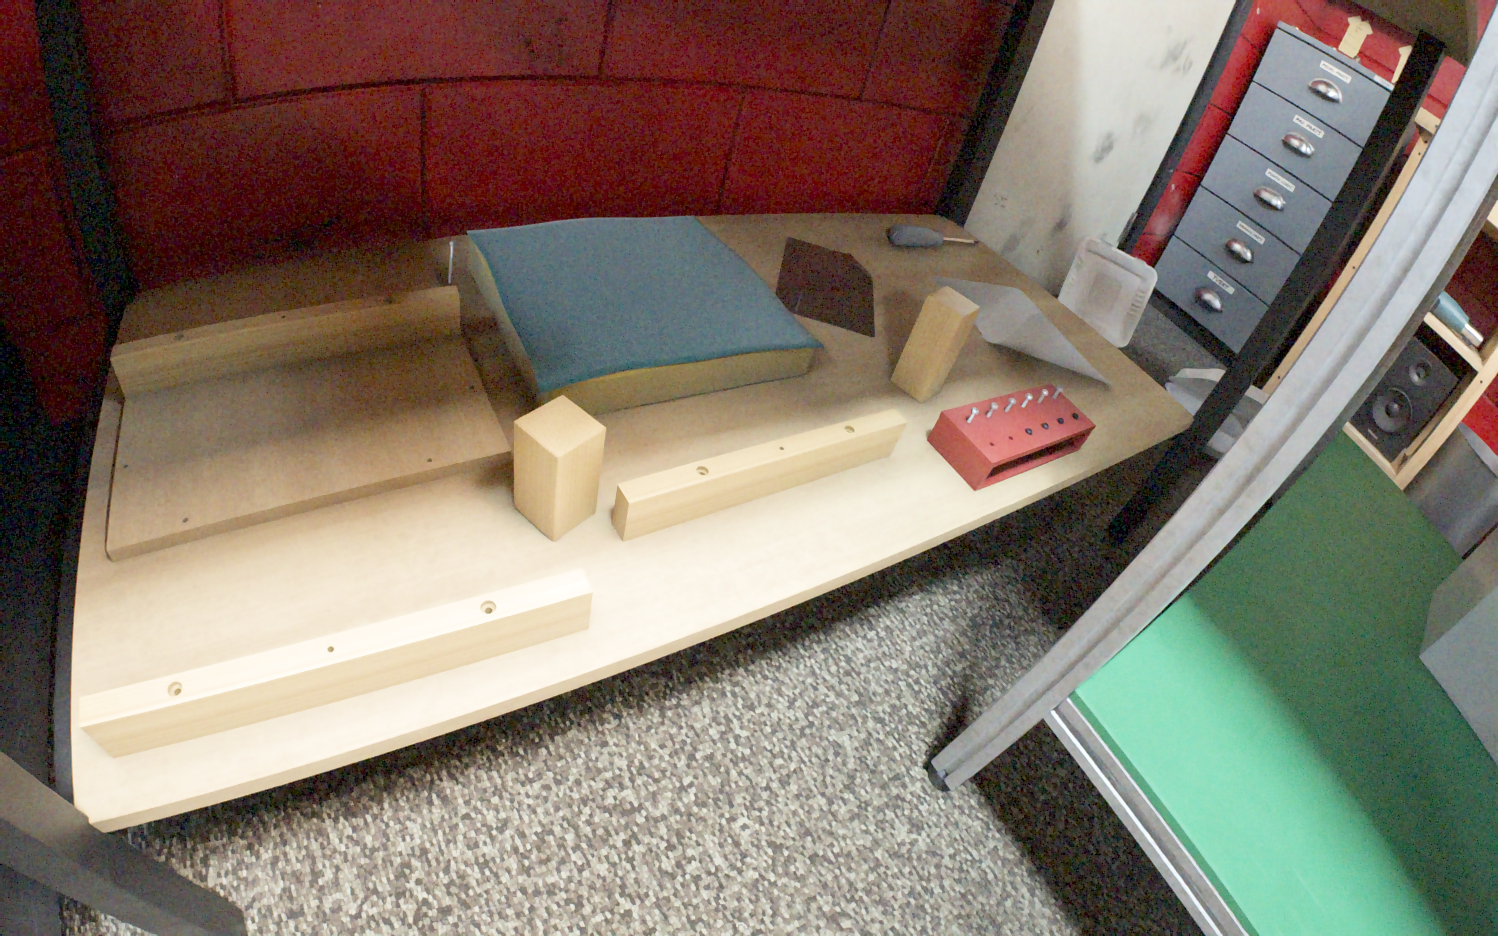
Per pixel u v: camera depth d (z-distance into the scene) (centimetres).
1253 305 149.7
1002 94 93.5
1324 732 47.5
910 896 54.9
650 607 43.5
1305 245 132.4
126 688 27.1
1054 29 95.0
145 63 43.5
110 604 33.5
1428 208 20.7
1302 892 35.8
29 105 38.4
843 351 70.2
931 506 56.0
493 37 61.0
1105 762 44.9
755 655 70.6
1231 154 142.5
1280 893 35.8
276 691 30.9
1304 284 63.0
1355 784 43.6
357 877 46.5
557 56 66.0
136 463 39.8
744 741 63.4
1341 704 50.4
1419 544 78.9
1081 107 112.7
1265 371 173.0
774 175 92.8
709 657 69.3
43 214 45.7
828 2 75.7
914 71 90.0
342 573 39.9
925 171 106.5
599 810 55.8
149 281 57.7
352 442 46.0
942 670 73.7
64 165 41.0
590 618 41.9
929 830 59.9
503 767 56.5
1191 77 121.8
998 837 60.3
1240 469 33.1
